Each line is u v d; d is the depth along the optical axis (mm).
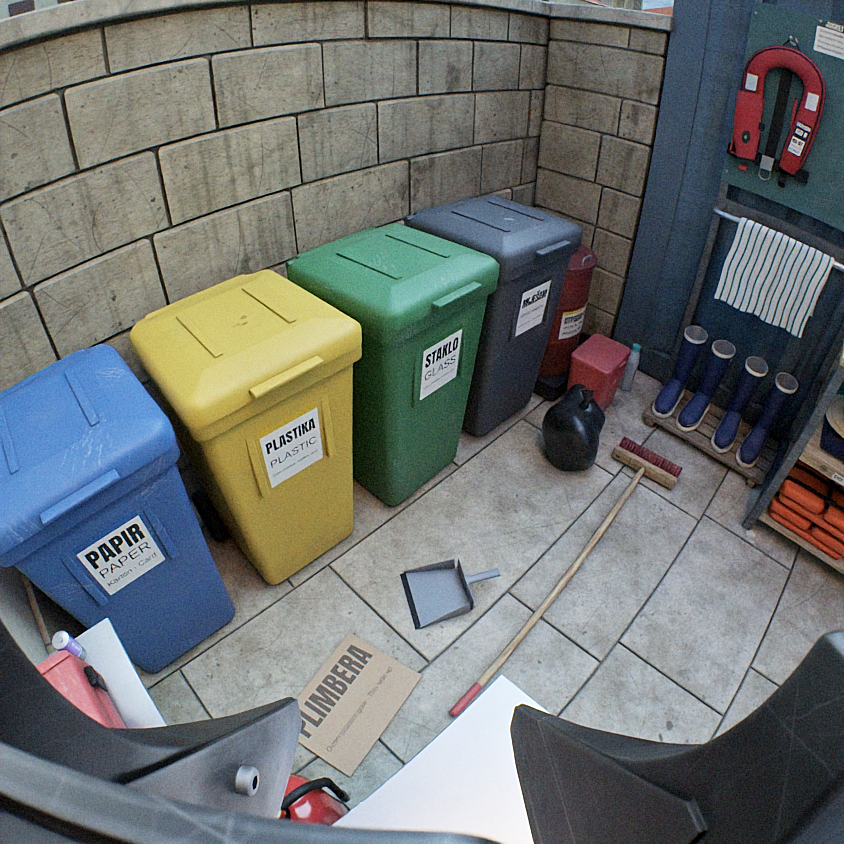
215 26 1082
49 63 839
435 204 2070
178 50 1055
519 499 1936
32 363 1187
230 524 1501
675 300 2258
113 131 1055
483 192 2252
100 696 556
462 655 1463
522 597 1615
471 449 2139
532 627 1530
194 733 70
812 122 1296
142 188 1202
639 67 1761
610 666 1409
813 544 1568
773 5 1193
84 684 535
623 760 61
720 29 1427
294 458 1320
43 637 1005
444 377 1629
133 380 1053
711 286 2060
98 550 952
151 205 1248
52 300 1156
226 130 1292
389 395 1471
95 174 1083
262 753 90
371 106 1591
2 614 843
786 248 1545
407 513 1887
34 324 1145
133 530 1008
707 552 1711
